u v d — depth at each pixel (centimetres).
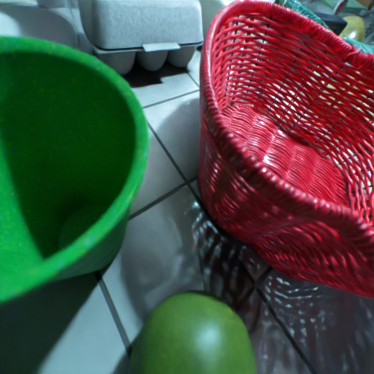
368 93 19.5
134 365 8.2
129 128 6.8
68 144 9.7
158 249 14.5
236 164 8.3
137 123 6.1
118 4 16.9
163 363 7.3
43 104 7.9
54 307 11.5
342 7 26.2
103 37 17.7
